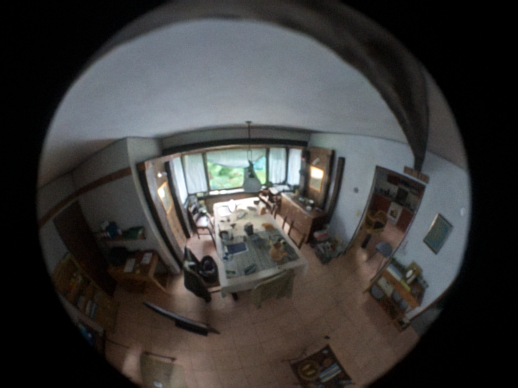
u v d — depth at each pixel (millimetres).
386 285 924
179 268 2082
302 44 159
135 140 1080
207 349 780
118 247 1282
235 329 1155
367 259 1949
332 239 2680
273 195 4711
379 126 731
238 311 1446
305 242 2771
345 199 2218
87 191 760
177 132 1798
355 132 1482
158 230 1668
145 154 1403
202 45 158
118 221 1212
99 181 854
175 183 2511
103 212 1038
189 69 284
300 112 1095
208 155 3504
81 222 701
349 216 2146
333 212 2608
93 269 702
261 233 2137
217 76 402
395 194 2846
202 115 1110
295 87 533
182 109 779
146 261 1376
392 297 684
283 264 1516
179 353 580
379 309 812
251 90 620
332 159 2326
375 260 1833
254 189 1536
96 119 204
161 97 448
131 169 1067
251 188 1526
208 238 3078
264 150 3917
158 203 1632
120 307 793
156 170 1792
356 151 1724
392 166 1075
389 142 1009
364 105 474
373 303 992
